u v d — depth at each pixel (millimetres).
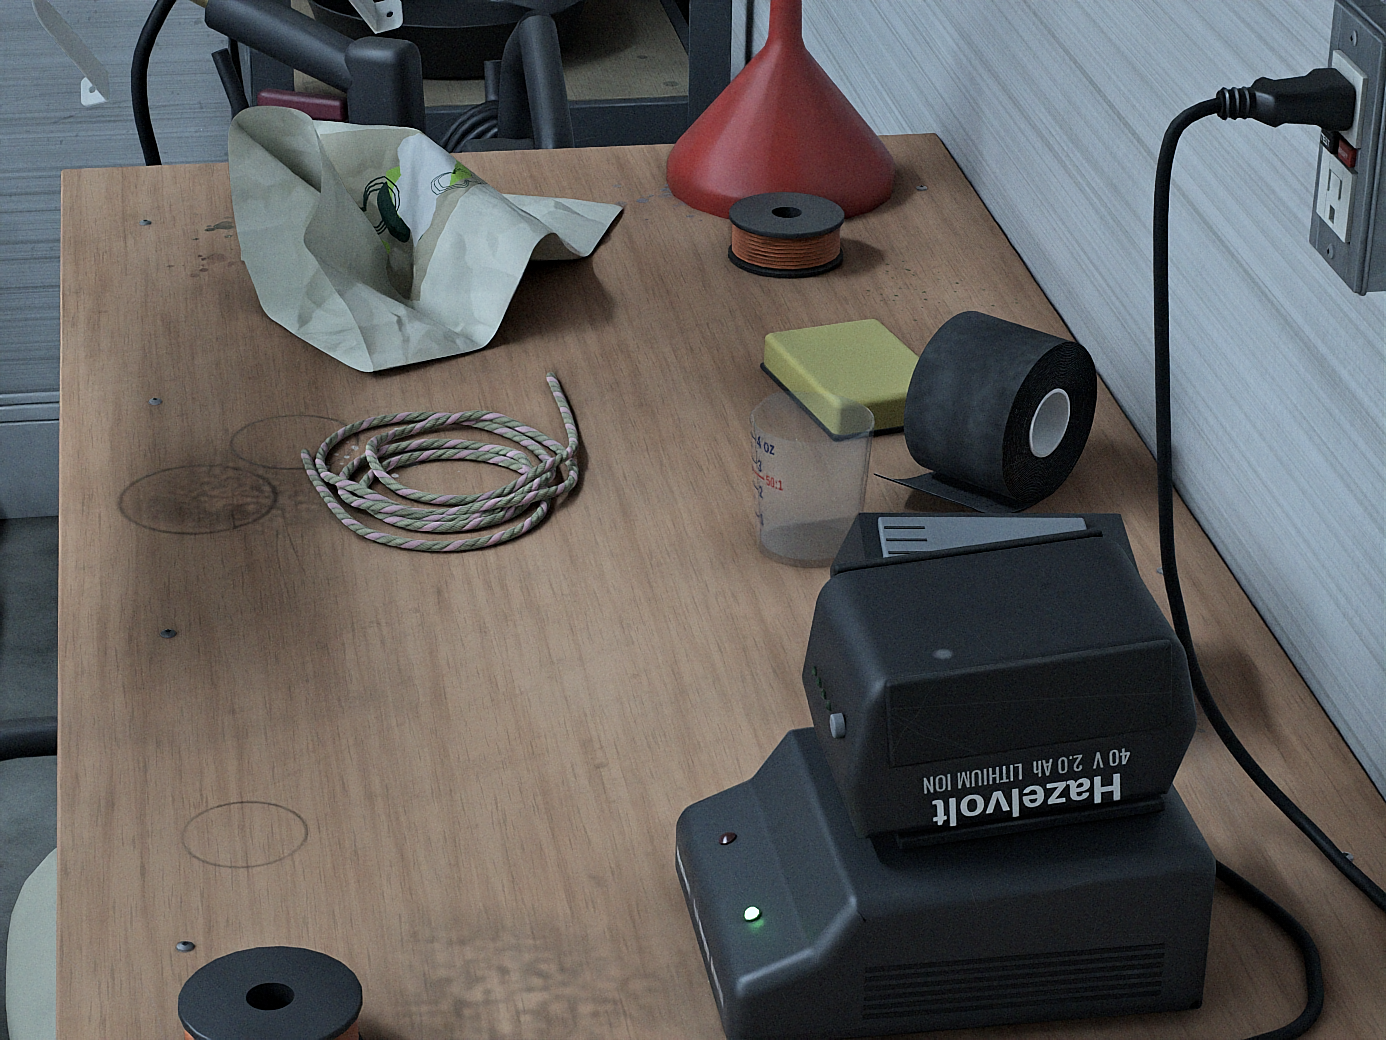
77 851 1372
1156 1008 1267
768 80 2023
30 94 3373
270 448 1720
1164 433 1342
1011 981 1250
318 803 1409
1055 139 1890
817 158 2015
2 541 3513
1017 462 1649
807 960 1234
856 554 1487
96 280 1917
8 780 3081
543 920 1332
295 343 1841
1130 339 1767
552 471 1683
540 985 1291
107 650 1525
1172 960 1258
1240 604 1583
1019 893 1234
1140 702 1227
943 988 1247
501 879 1358
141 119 2318
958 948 1240
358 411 1763
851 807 1235
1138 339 1753
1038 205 1934
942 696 1212
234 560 1607
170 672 1508
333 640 1537
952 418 1649
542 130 2333
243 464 1703
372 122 2242
